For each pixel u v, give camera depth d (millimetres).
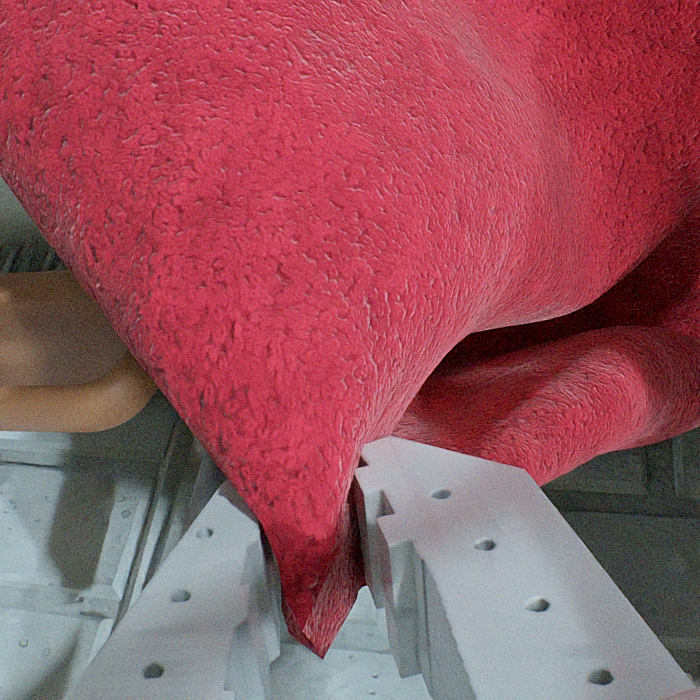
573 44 163
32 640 425
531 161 142
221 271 105
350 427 104
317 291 106
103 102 112
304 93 117
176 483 480
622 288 220
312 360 103
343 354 105
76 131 112
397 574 97
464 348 216
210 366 102
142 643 87
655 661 76
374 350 109
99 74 113
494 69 148
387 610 105
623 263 175
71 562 450
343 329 106
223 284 104
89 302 396
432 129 126
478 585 88
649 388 169
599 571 88
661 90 164
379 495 105
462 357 212
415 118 124
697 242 204
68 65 115
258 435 100
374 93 122
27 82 116
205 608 91
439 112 128
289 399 102
